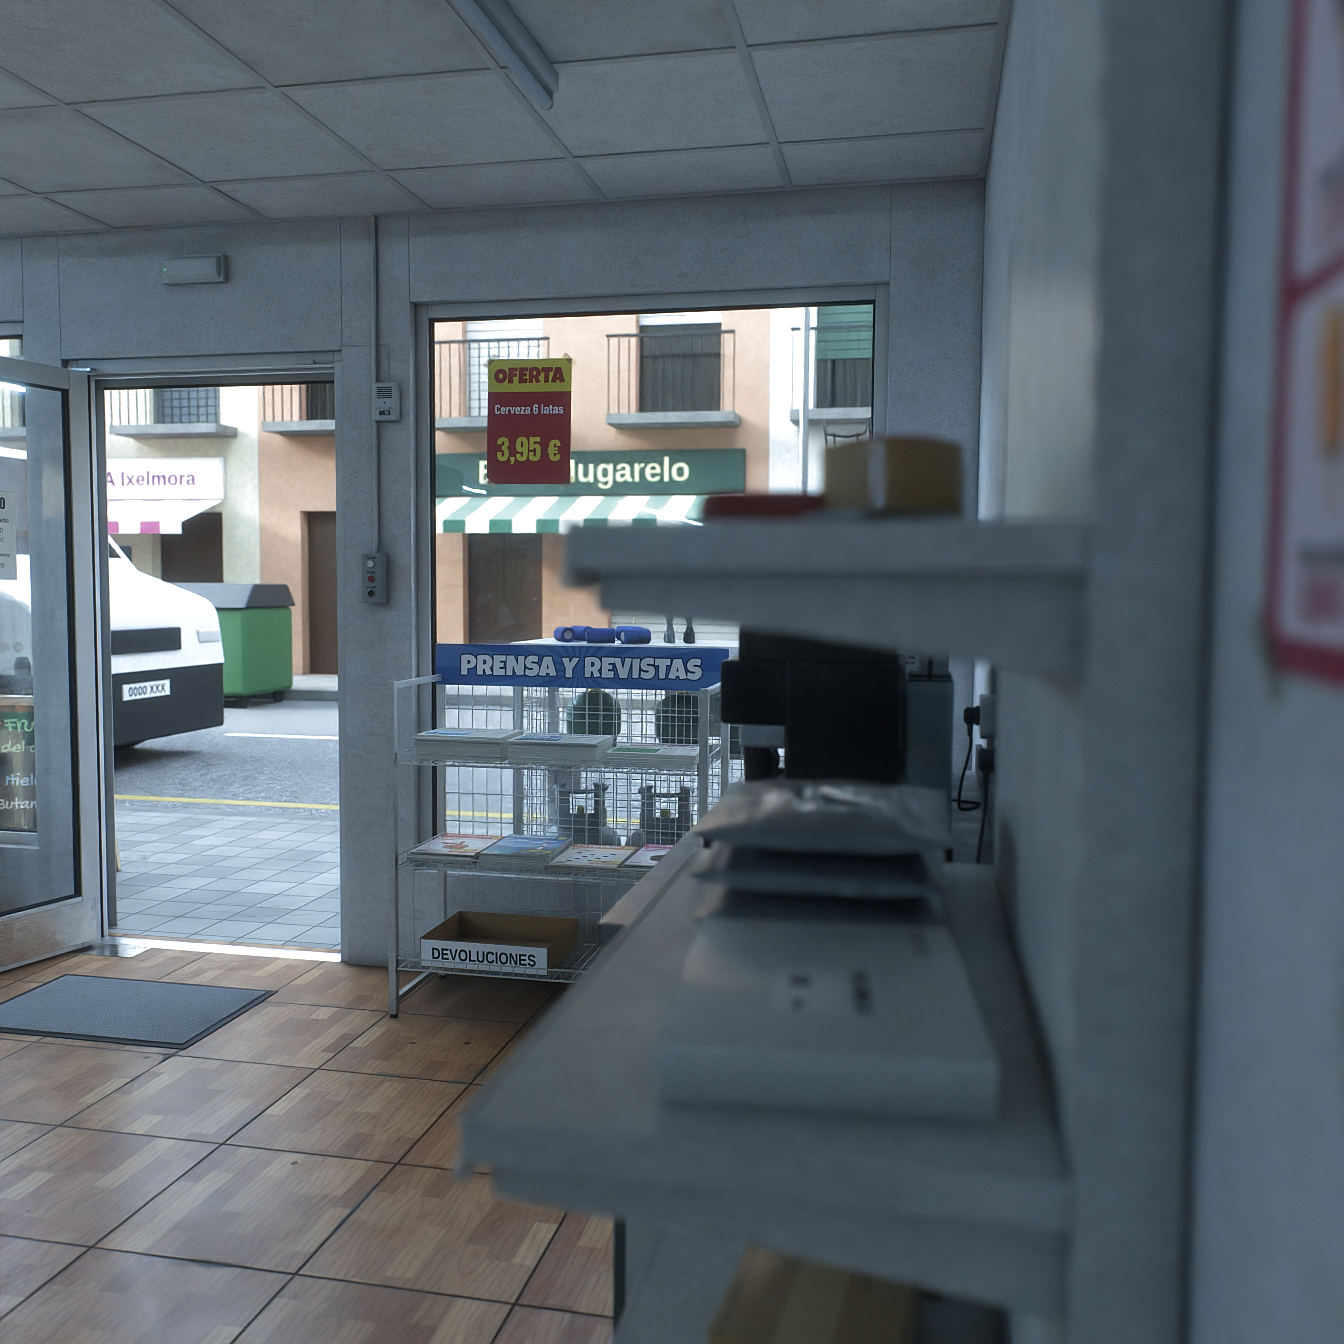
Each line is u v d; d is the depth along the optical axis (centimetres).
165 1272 230.0
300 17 261.1
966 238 359.3
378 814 410.9
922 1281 71.2
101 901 444.6
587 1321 215.3
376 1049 340.5
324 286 403.1
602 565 71.1
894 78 289.5
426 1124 293.3
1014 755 116.8
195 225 410.4
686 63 282.2
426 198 381.2
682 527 69.9
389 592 405.1
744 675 197.2
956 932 116.8
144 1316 216.2
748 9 255.7
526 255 387.9
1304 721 48.3
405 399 399.6
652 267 379.6
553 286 386.7
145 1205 255.0
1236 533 59.4
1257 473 55.9
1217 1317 60.3
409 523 402.0
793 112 310.4
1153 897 65.6
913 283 363.3
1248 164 58.8
